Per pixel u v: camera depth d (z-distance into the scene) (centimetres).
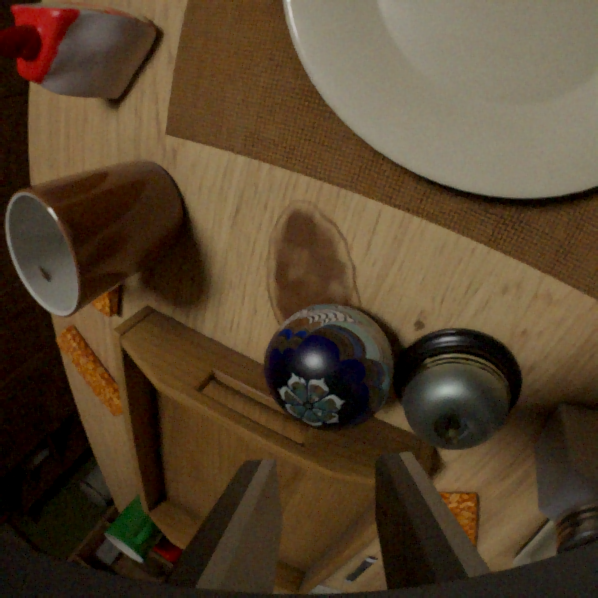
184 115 20.8
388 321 22.9
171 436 37.9
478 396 18.8
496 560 31.5
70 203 16.4
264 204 22.1
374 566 39.5
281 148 19.9
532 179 14.4
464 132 15.1
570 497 15.9
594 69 11.7
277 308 25.4
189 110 20.5
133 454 36.5
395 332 23.1
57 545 183.6
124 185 19.7
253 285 25.2
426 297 21.2
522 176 14.6
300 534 39.0
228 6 16.4
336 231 21.3
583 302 17.8
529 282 18.6
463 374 19.3
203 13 17.1
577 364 19.5
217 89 19.2
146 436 37.1
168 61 19.4
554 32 11.6
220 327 28.2
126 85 20.7
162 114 21.3
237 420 23.5
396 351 23.7
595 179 13.1
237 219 23.2
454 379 19.4
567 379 20.2
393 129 15.8
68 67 16.6
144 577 187.7
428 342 21.8
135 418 33.4
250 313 26.5
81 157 25.4
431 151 15.6
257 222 22.8
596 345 18.5
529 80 13.3
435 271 20.3
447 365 20.1
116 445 48.1
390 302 22.2
